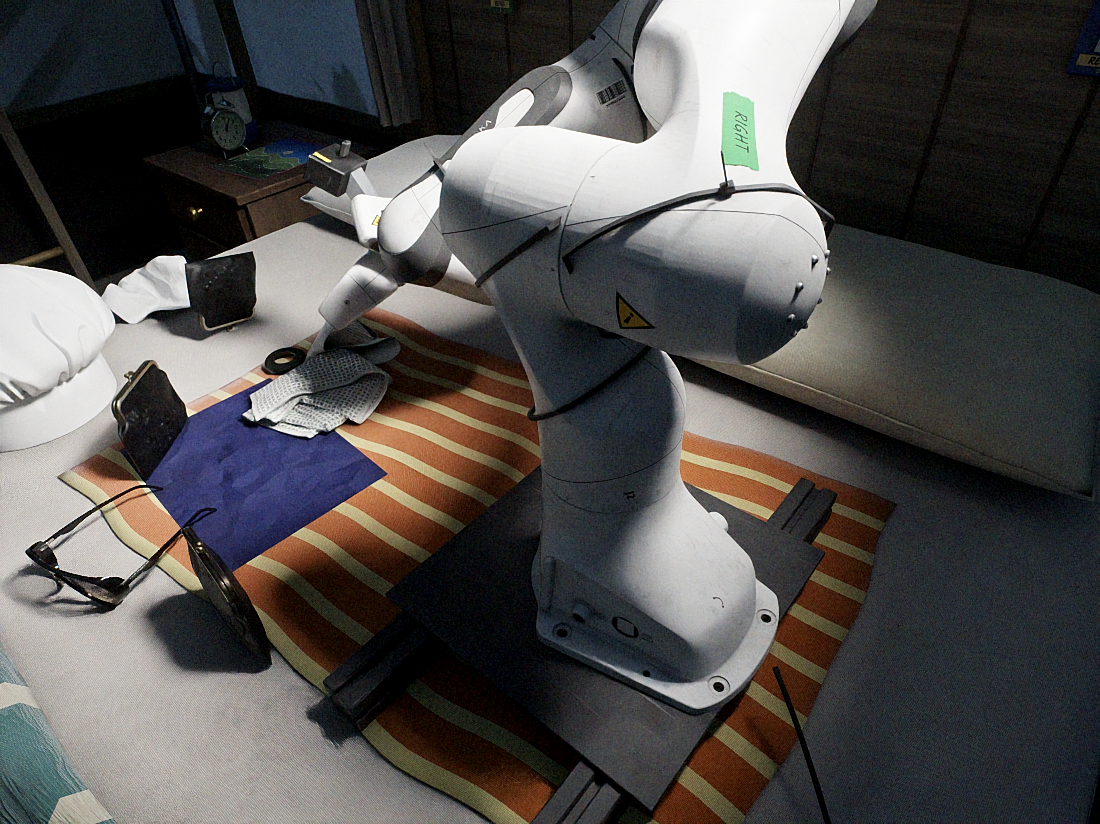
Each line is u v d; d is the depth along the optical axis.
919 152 1.010
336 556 0.724
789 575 0.624
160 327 1.112
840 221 1.138
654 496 0.505
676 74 0.393
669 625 0.516
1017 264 1.000
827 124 1.074
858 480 0.780
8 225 2.255
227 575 0.593
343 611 0.670
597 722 0.526
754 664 0.547
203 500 0.796
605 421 0.455
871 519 0.731
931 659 0.607
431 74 1.581
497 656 0.573
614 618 0.549
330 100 2.061
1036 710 0.568
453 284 0.722
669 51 0.401
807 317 0.365
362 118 1.992
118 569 0.726
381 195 1.230
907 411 0.755
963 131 0.961
